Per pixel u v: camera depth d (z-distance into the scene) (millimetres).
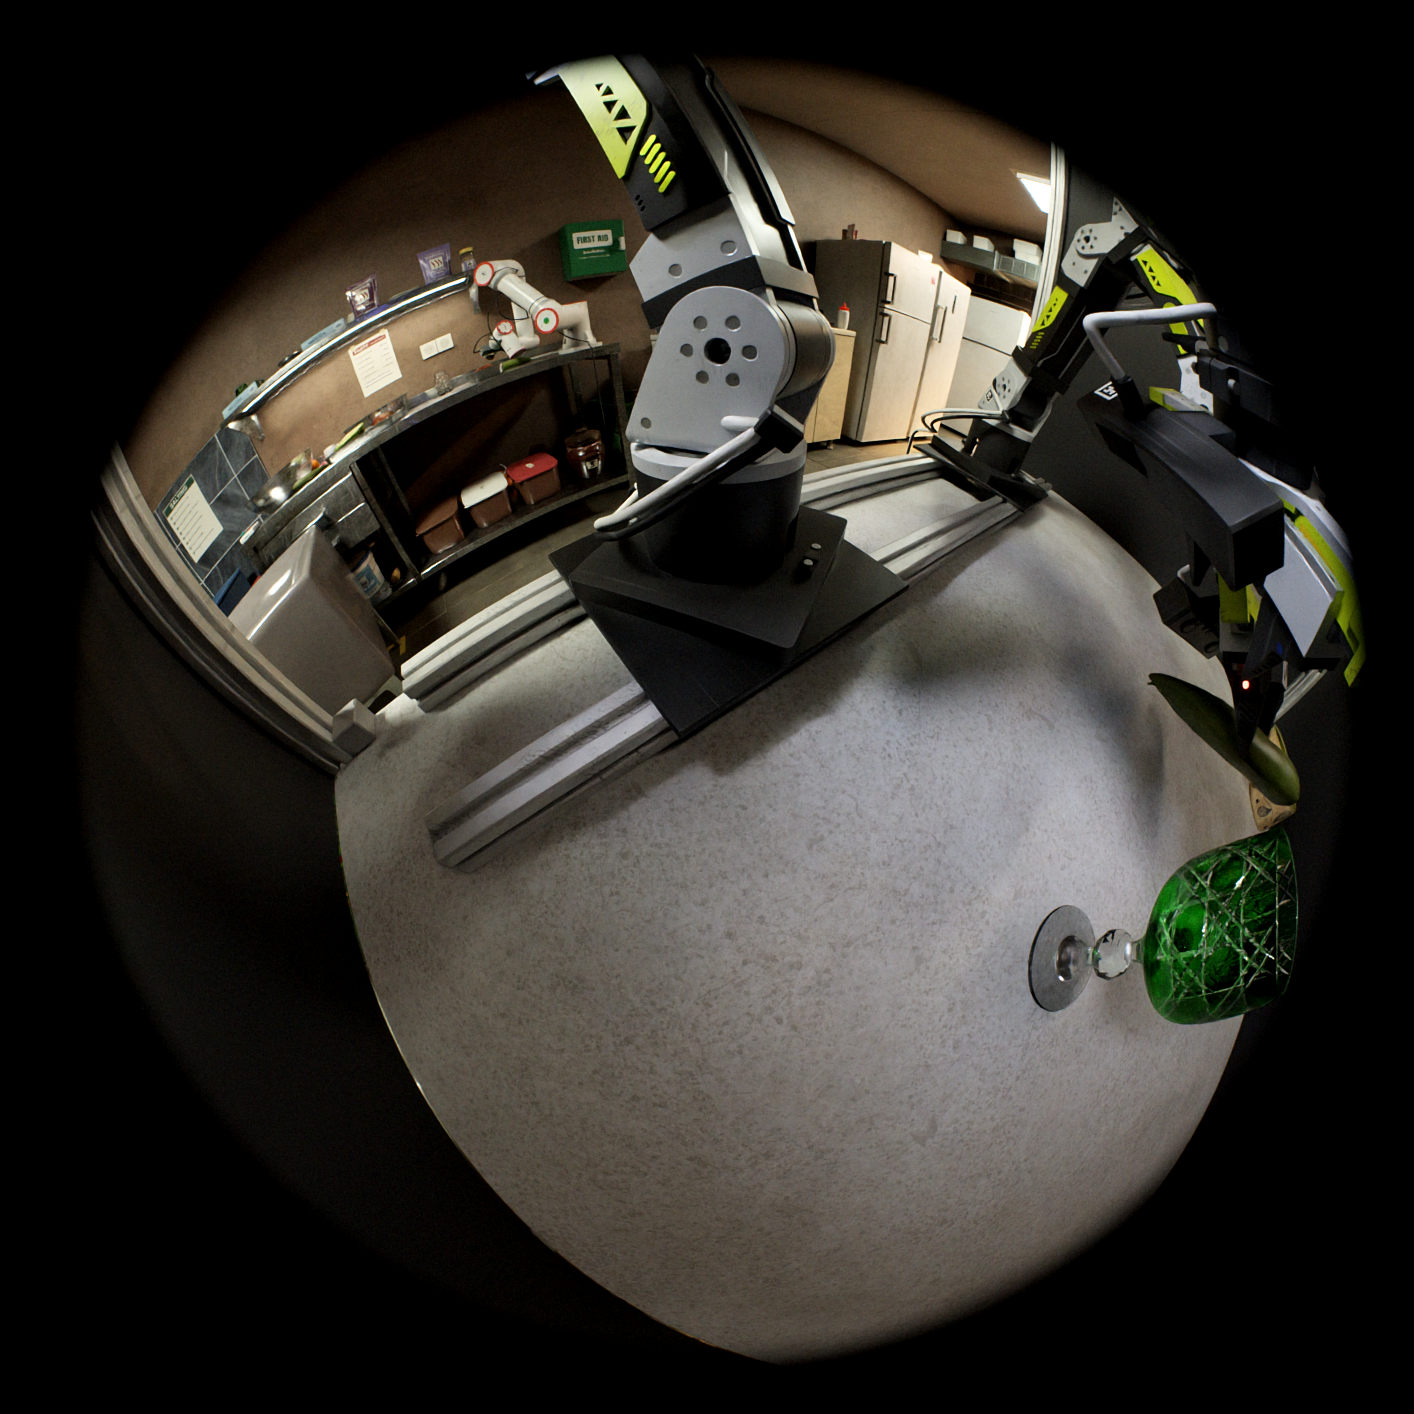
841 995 134
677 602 190
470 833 148
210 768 68
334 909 128
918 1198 55
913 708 213
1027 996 116
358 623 705
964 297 1297
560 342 1254
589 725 177
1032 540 341
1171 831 141
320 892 124
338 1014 81
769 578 199
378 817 178
